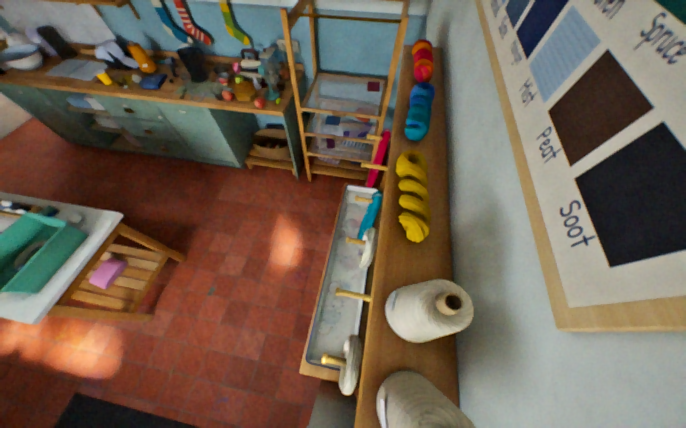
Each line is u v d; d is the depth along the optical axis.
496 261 0.337
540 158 0.273
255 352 1.723
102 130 2.461
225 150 2.322
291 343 1.750
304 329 1.797
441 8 1.098
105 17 1.970
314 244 2.162
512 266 0.302
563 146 0.244
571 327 0.201
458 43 0.723
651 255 0.156
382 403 0.317
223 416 1.538
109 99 1.991
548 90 0.281
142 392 1.608
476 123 0.488
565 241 0.221
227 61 2.084
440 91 0.775
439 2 1.179
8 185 2.566
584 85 0.233
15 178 2.616
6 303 1.134
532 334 0.252
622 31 0.205
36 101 2.215
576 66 0.247
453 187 0.546
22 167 2.700
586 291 0.193
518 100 0.338
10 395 1.608
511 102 0.354
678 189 0.149
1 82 2.048
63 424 1.522
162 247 1.811
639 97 0.182
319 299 1.356
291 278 2.002
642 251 0.162
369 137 1.198
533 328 0.252
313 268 2.046
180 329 1.808
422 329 0.311
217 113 1.979
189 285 1.983
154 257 1.831
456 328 0.275
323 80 1.894
